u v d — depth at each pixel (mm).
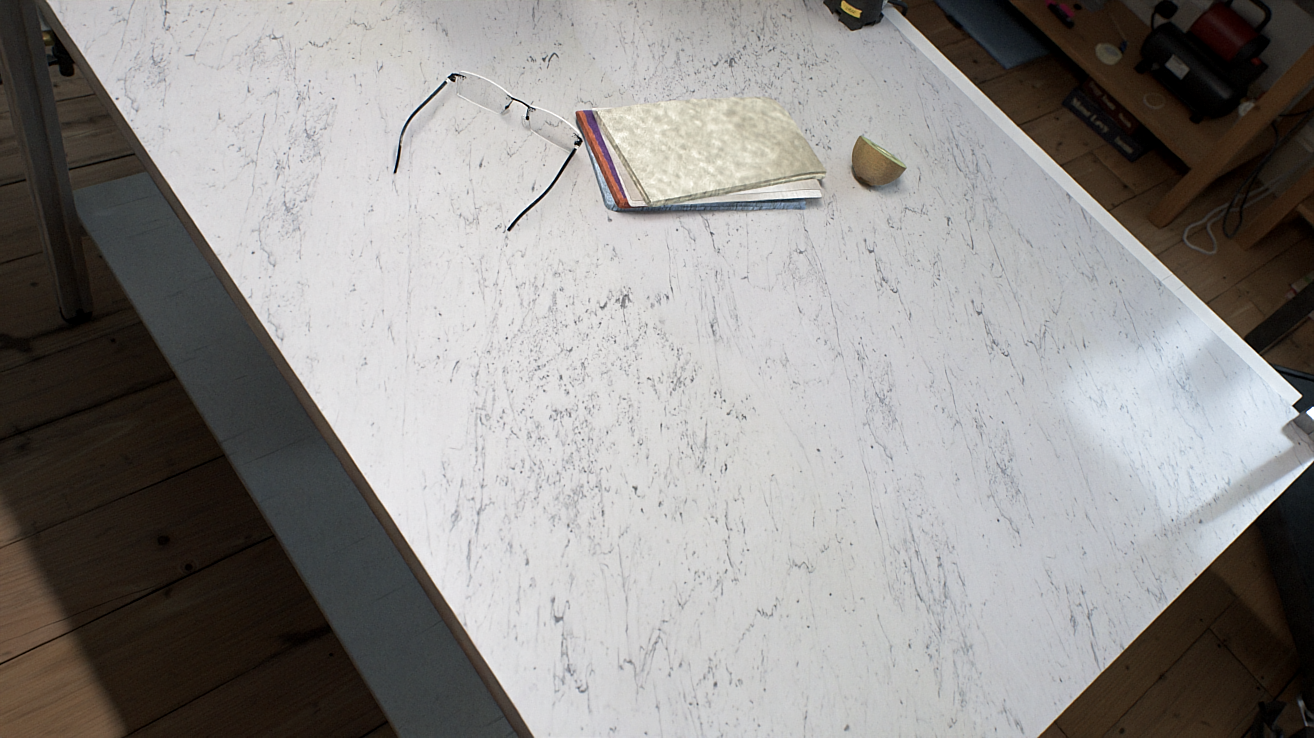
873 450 911
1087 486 963
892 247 1069
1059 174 1233
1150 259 1191
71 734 1271
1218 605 1926
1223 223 2518
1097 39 2656
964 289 1066
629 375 878
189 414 1541
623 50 1118
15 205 1650
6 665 1292
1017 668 831
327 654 1409
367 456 766
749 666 763
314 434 1327
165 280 1388
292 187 883
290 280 831
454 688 1203
